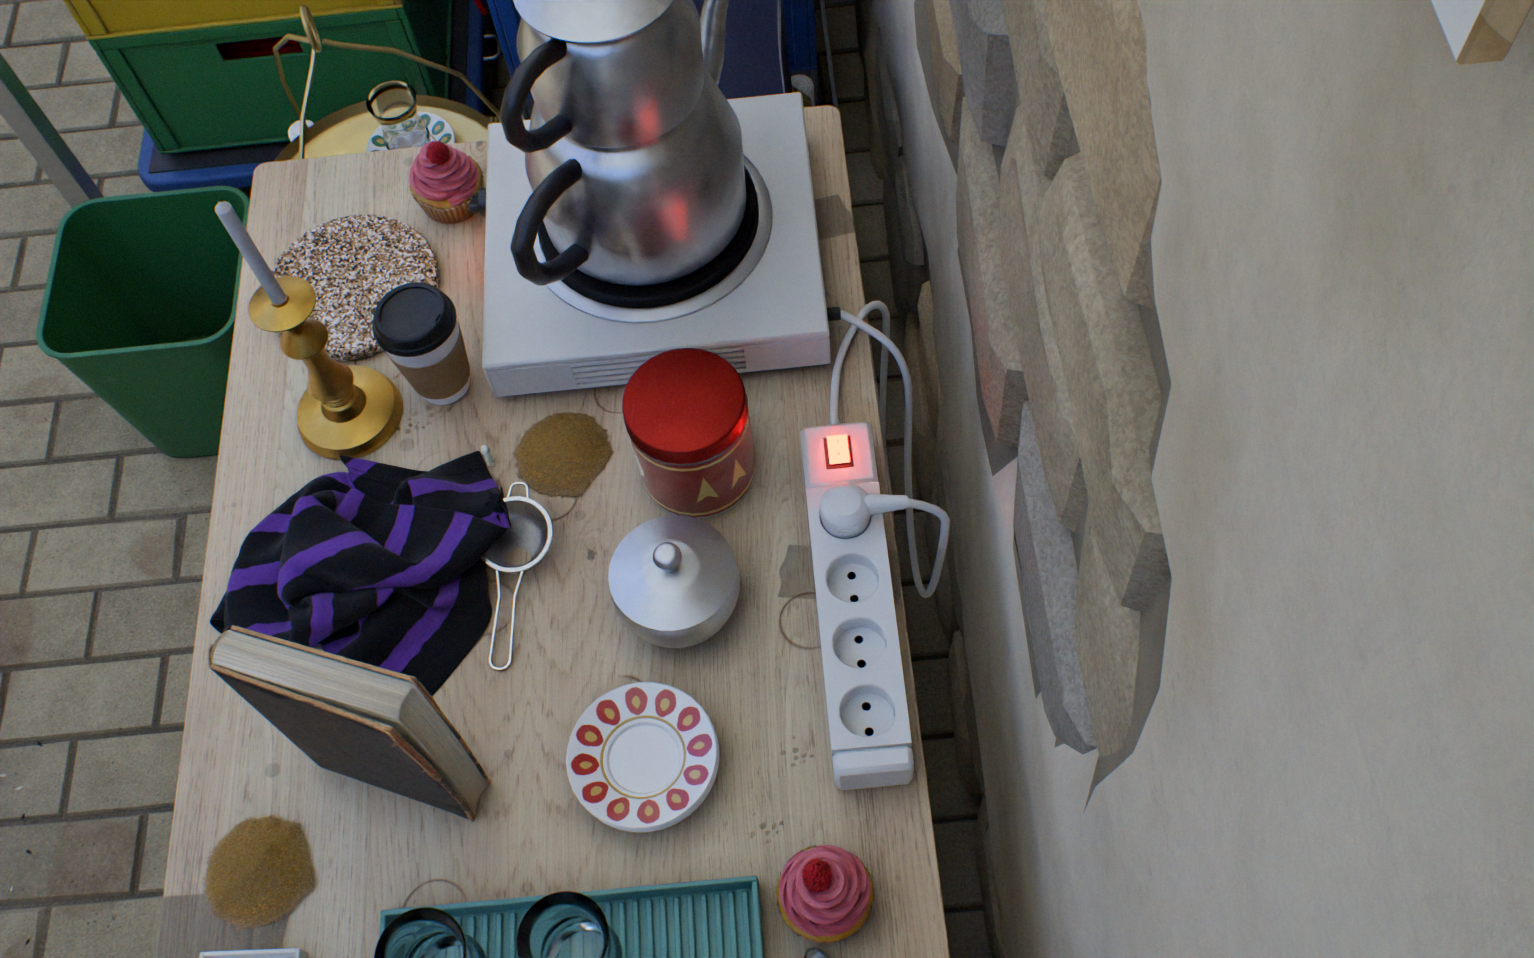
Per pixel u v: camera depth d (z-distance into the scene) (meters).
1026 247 0.883
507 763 1.056
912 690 1.064
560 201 1.093
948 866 1.616
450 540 1.105
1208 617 0.544
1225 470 0.508
